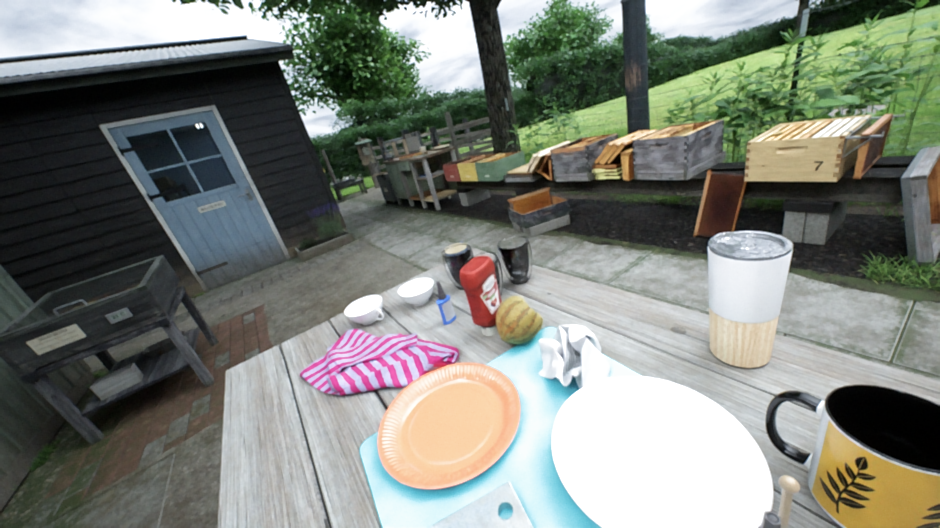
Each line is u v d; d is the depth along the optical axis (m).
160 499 1.521
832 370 0.461
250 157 4.391
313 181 4.860
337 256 4.396
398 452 0.500
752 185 2.258
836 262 1.861
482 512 0.391
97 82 3.319
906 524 0.271
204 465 1.643
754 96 2.465
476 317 0.689
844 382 0.442
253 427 0.643
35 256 3.522
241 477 0.543
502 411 0.528
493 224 4.003
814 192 2.028
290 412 0.656
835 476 0.301
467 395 0.576
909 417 0.301
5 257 3.406
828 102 2.173
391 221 5.477
